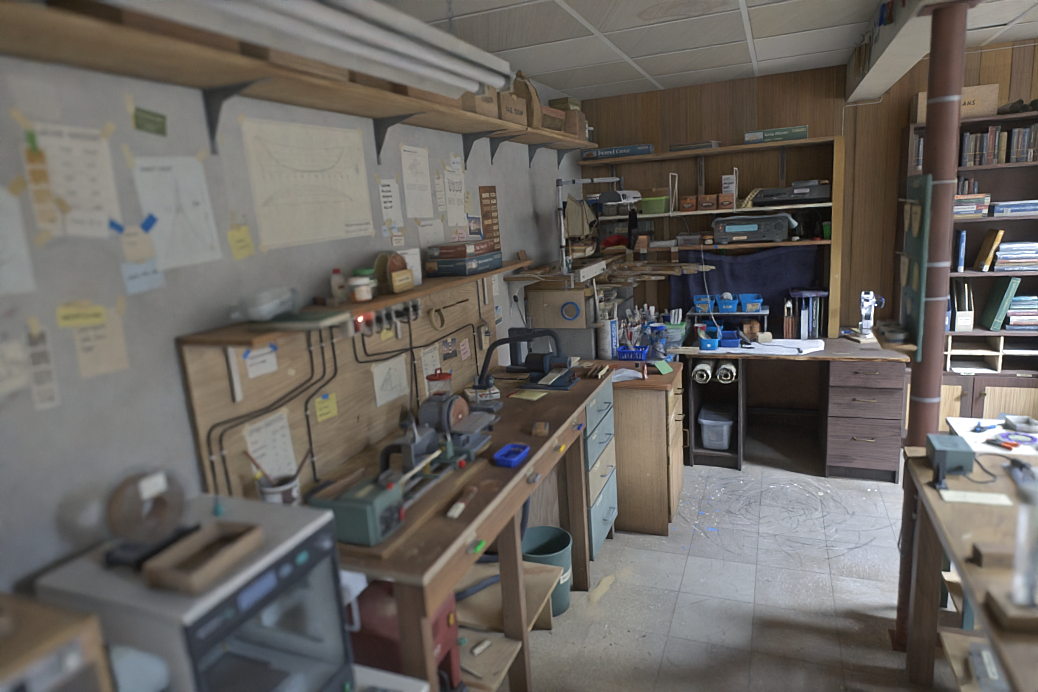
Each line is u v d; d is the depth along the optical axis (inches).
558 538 109.76
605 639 98.47
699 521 131.99
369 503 60.09
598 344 144.27
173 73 56.79
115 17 46.81
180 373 62.38
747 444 170.34
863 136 158.76
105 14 47.17
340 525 61.16
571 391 108.87
